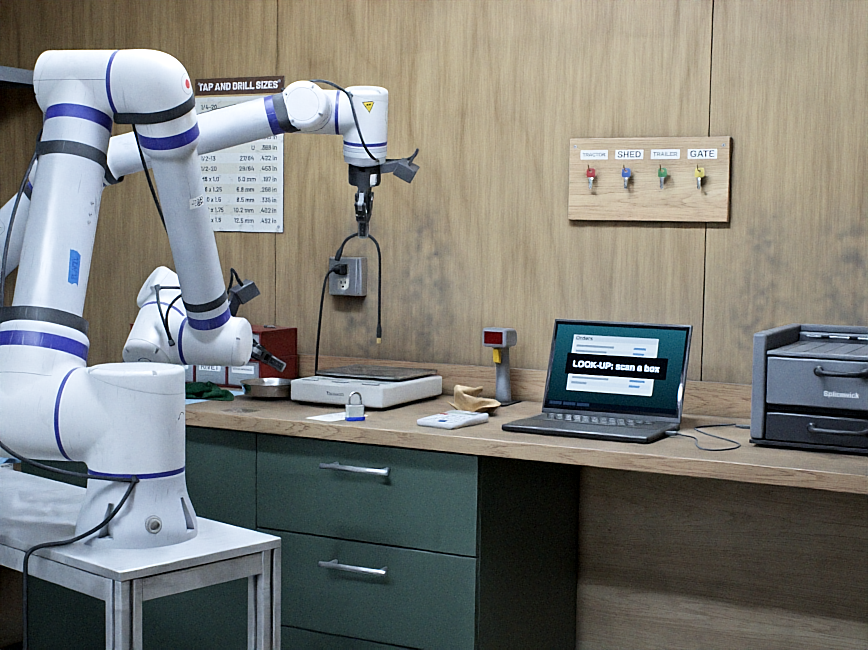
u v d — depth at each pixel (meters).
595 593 3.367
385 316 3.617
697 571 3.244
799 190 3.100
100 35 3.998
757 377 2.745
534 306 3.419
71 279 2.311
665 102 3.231
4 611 4.321
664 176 3.204
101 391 2.181
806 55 3.074
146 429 2.181
